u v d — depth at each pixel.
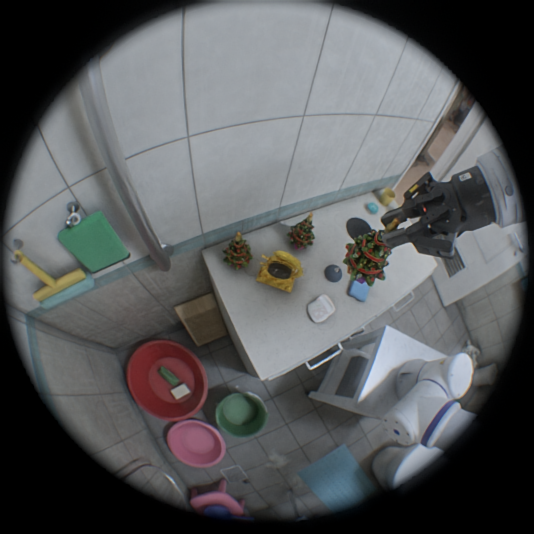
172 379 1.160
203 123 0.375
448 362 0.528
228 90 0.333
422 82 0.433
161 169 0.420
